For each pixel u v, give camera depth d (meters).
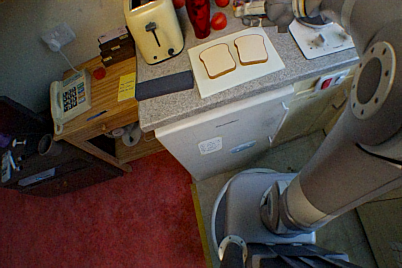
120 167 1.339
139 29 0.521
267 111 0.688
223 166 1.172
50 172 1.094
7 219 1.458
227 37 0.650
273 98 0.620
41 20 0.710
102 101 0.820
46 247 1.322
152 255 1.224
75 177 1.183
